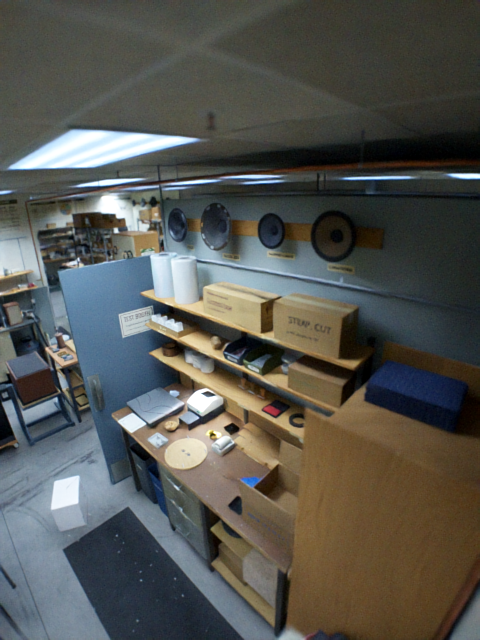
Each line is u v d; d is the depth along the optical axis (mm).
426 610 906
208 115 867
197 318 2581
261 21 400
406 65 538
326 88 690
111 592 2072
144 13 367
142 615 1940
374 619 1088
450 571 813
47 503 2764
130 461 2754
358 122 1038
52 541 2422
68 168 1924
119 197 11815
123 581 2146
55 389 3563
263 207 1814
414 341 1426
